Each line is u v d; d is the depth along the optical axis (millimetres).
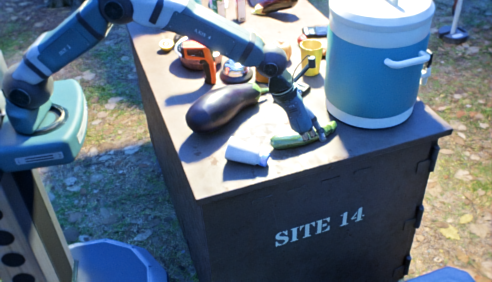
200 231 1442
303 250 1532
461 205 2355
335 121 1458
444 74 3252
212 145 1389
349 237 1577
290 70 1688
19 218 1335
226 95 1406
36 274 1458
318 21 1972
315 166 1309
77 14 1077
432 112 1477
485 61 3364
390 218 1595
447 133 1418
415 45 1275
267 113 1499
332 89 1417
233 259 1439
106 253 1872
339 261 1637
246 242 1415
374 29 1229
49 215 1602
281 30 1921
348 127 1433
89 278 1786
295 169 1301
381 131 1414
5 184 1271
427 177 1544
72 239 2263
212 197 1240
